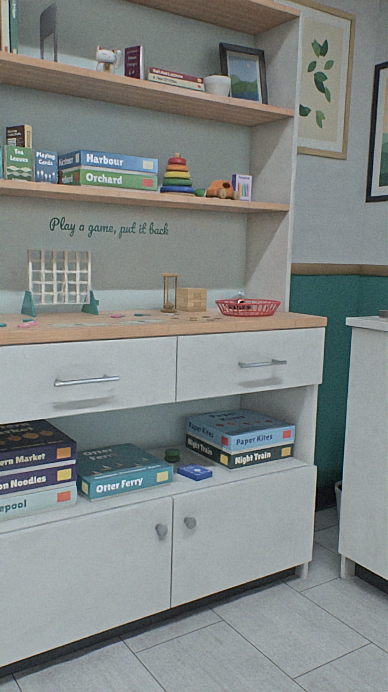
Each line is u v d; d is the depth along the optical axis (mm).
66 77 1666
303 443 2104
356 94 2528
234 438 1964
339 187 2548
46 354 1505
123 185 1782
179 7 1957
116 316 1814
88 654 1723
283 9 1967
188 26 2047
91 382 1534
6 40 1573
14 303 1856
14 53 1584
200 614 1924
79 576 1640
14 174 1640
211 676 1649
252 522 1953
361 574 2159
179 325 1708
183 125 2087
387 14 2495
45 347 1502
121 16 1918
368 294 2648
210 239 2209
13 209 1817
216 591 1909
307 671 1681
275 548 2024
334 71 2444
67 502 1673
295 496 2042
